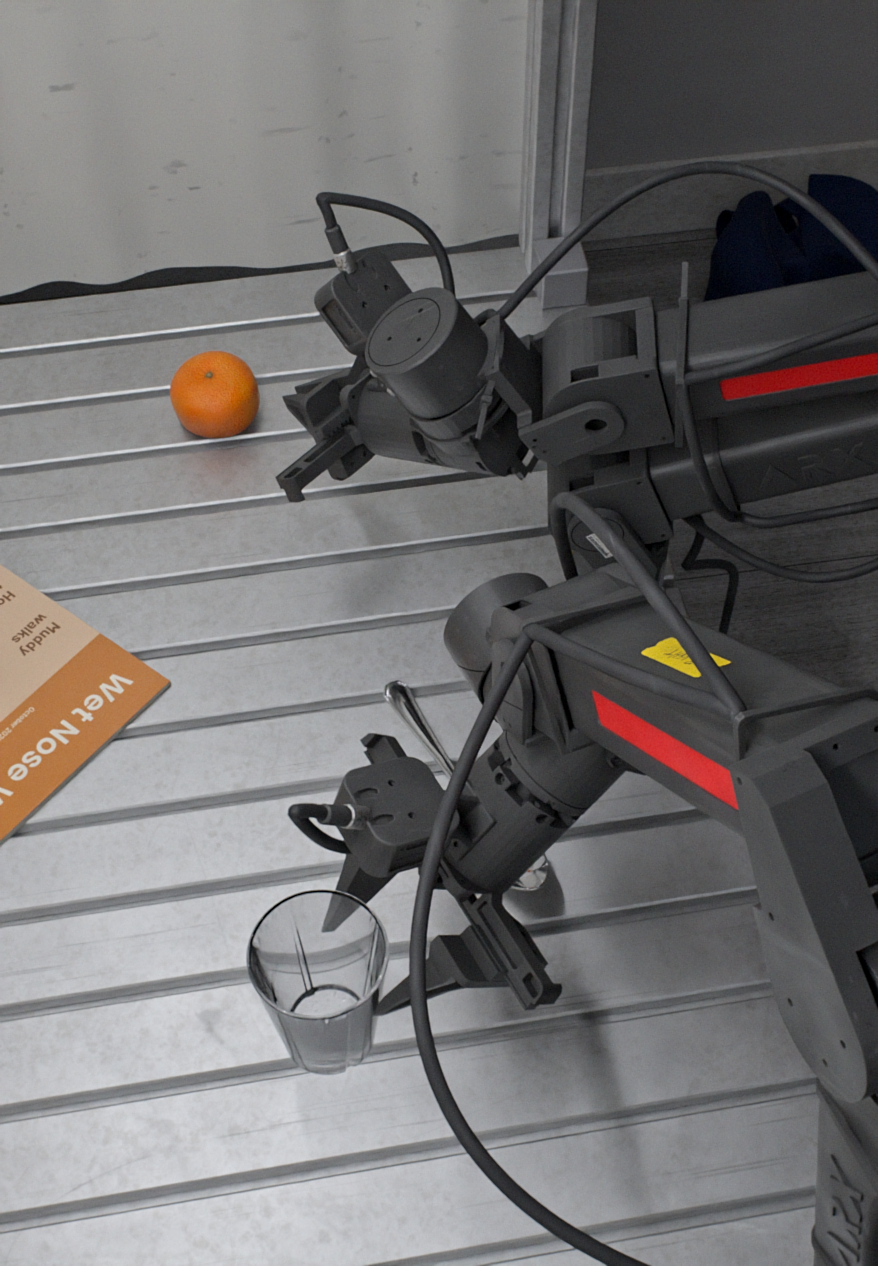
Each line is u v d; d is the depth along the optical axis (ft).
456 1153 2.954
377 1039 3.037
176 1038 3.037
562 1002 3.082
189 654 3.548
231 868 3.243
